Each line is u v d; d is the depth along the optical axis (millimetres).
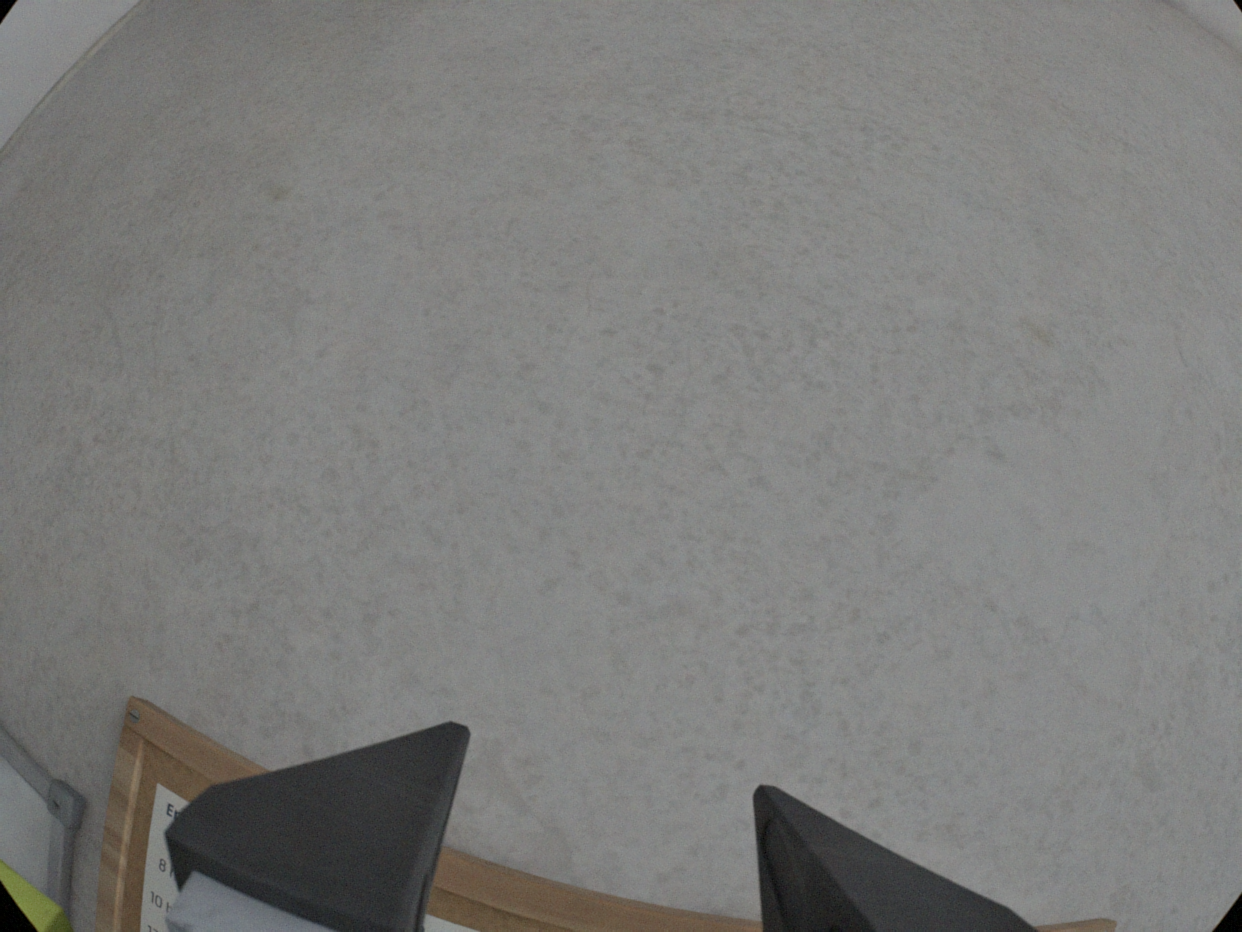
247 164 405
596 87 420
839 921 69
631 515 295
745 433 310
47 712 245
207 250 370
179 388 327
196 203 392
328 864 53
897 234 362
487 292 345
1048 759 241
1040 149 408
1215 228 390
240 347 336
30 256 392
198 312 349
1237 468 297
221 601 277
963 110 421
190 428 316
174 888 204
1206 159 437
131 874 203
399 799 74
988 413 313
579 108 409
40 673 254
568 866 233
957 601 275
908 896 71
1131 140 429
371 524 294
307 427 314
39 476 305
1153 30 573
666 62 433
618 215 366
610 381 322
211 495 300
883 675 263
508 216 368
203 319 346
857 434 309
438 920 210
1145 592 270
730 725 257
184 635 269
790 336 332
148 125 450
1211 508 287
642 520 294
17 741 234
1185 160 429
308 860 53
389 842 63
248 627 272
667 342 330
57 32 489
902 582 279
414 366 327
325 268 357
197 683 260
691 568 285
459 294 345
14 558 282
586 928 207
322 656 268
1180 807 218
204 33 522
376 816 67
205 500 298
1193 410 314
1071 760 239
